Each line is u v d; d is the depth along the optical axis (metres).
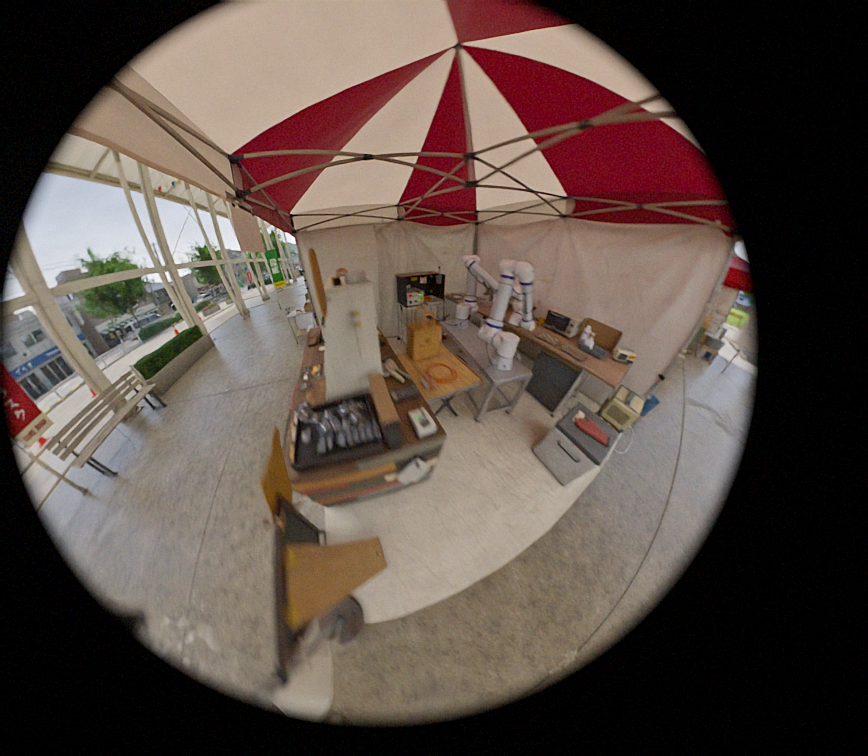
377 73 0.388
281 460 0.469
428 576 0.546
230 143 0.420
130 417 1.498
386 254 2.371
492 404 1.566
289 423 0.796
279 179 0.638
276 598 0.152
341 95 0.465
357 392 0.923
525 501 0.767
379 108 0.724
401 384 0.985
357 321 0.715
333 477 0.613
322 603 0.209
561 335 1.327
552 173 0.872
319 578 0.267
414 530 0.787
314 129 0.637
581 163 0.588
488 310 2.060
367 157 0.675
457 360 1.157
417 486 1.042
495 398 1.624
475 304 1.899
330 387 0.856
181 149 0.225
